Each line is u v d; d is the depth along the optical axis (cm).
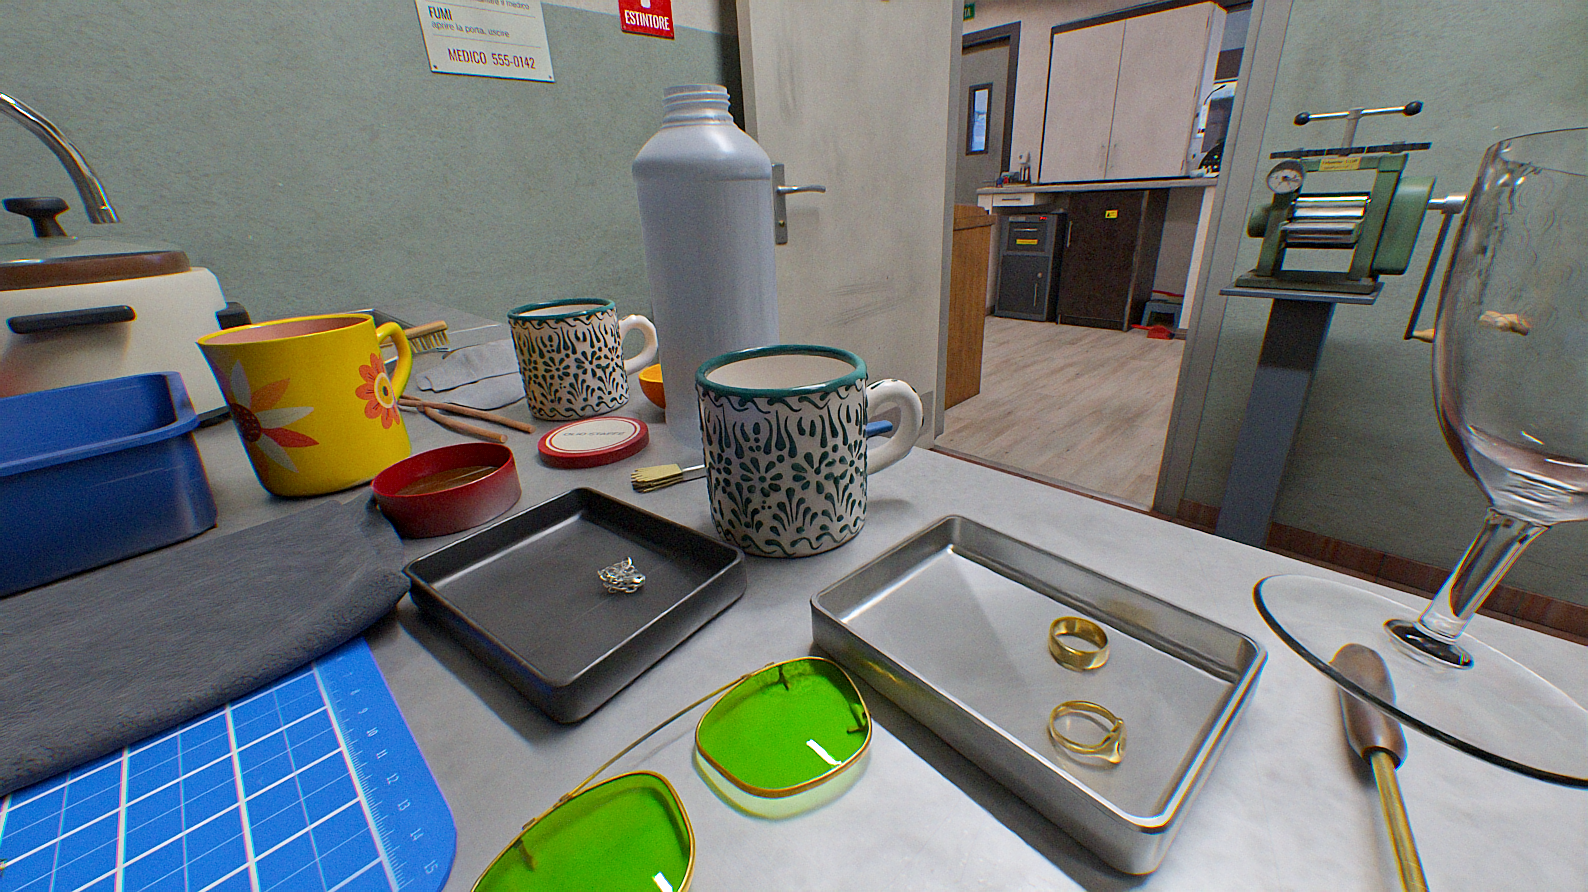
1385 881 14.7
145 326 46.1
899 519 31.7
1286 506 172.8
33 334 42.2
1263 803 16.6
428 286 126.4
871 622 23.7
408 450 41.7
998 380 337.9
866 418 29.4
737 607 25.6
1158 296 448.0
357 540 29.9
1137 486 215.3
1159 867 15.2
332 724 20.3
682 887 14.5
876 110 182.1
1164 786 16.8
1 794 18.0
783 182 162.3
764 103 152.7
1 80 84.1
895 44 181.2
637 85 147.8
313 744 19.6
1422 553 154.8
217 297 52.1
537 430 46.8
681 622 23.1
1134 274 410.5
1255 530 147.7
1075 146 418.8
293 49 103.9
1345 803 16.5
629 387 56.5
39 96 86.6
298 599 25.7
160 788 18.3
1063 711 19.1
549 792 17.9
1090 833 15.2
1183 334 399.2
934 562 27.2
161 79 94.3
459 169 125.4
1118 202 404.7
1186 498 191.0
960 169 535.0
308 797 17.8
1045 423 275.1
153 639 23.7
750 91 151.0
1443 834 15.6
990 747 17.1
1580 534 134.7
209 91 98.1
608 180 148.3
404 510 31.6
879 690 20.6
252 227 105.5
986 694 20.1
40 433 39.5
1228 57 673.9
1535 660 20.8
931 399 244.0
